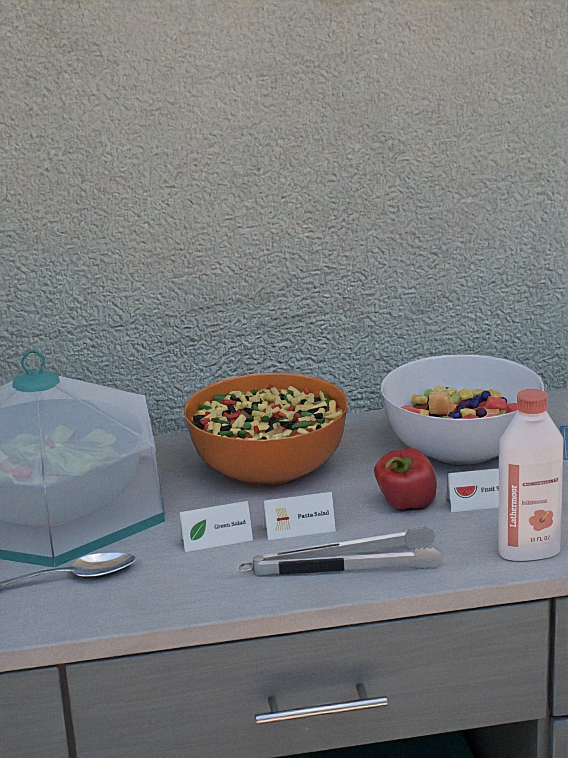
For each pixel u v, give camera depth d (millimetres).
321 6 2092
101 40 2059
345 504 1999
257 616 1754
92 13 2043
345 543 1859
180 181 2154
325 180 2190
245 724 1810
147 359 2250
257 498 2028
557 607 1822
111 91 2088
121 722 1779
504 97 2187
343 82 2138
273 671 1788
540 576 1804
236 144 2147
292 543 1909
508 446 1781
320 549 1853
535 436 1776
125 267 2189
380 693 1826
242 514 1915
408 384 2185
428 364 2197
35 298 2184
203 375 2275
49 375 1964
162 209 2165
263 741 1824
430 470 1947
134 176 2140
